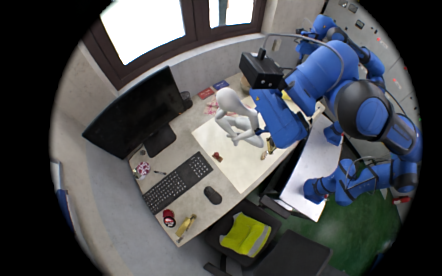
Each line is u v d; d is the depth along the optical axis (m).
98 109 0.361
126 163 0.614
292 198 0.739
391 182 0.200
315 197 0.685
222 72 0.853
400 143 0.099
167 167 0.628
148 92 0.418
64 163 0.149
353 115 0.127
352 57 0.131
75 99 0.222
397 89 0.531
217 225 0.775
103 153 0.421
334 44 0.141
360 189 0.348
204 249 0.702
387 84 0.631
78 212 0.133
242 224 0.763
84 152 0.278
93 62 0.231
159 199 0.539
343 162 0.488
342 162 0.494
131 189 0.511
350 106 0.128
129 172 0.593
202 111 0.785
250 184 0.626
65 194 0.095
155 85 0.421
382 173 0.259
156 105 0.494
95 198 0.238
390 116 0.090
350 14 0.483
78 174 0.203
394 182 0.175
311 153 0.879
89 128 0.275
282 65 1.363
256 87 0.167
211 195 0.569
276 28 0.746
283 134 0.265
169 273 0.282
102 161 0.386
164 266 0.299
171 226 0.496
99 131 0.324
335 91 0.176
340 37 0.299
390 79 0.563
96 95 0.313
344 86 0.143
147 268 0.224
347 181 0.424
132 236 0.294
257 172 0.654
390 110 0.089
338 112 0.154
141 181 0.578
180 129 0.724
